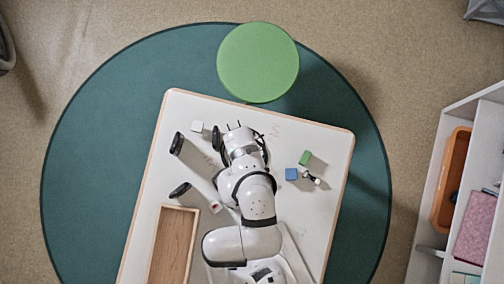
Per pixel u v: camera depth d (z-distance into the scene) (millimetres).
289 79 2201
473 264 2052
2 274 2449
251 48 2210
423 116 2495
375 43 2518
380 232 2454
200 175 1958
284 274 1675
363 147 2480
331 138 1966
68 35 2522
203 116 1972
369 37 2520
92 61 2513
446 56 2513
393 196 2470
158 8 2530
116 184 2470
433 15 2526
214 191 1954
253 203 1468
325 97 2495
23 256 2454
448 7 2529
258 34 2214
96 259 2447
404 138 2488
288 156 1962
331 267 2444
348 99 2494
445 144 2460
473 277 2039
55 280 2447
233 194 1563
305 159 1921
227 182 1605
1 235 2460
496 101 2084
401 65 2511
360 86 2504
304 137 1967
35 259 2453
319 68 2504
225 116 1972
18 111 2498
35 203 2470
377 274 2447
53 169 2474
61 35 2522
